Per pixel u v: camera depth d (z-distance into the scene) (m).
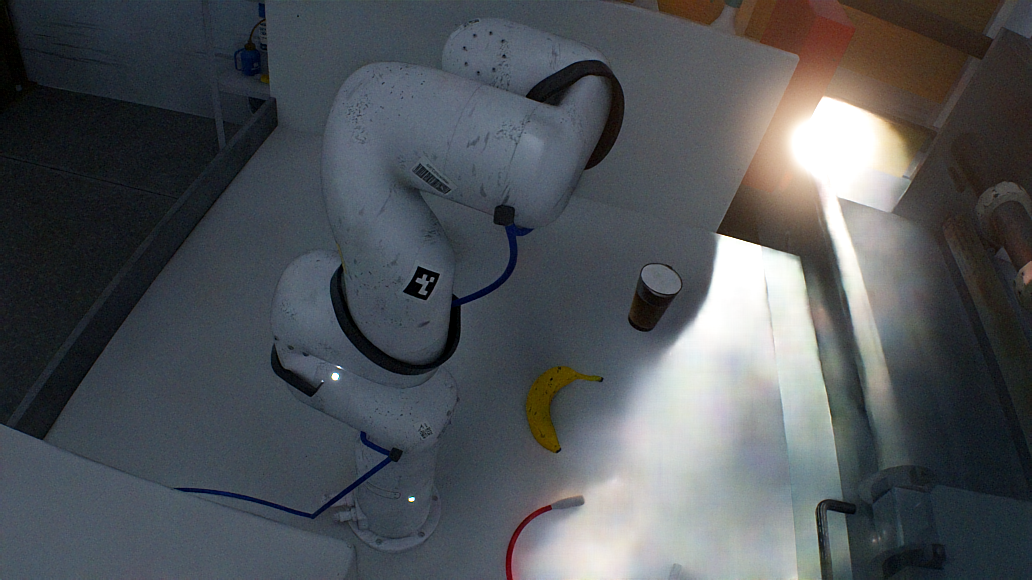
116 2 2.607
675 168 1.286
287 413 0.909
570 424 0.983
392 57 1.218
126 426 0.842
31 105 2.867
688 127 1.217
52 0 2.628
